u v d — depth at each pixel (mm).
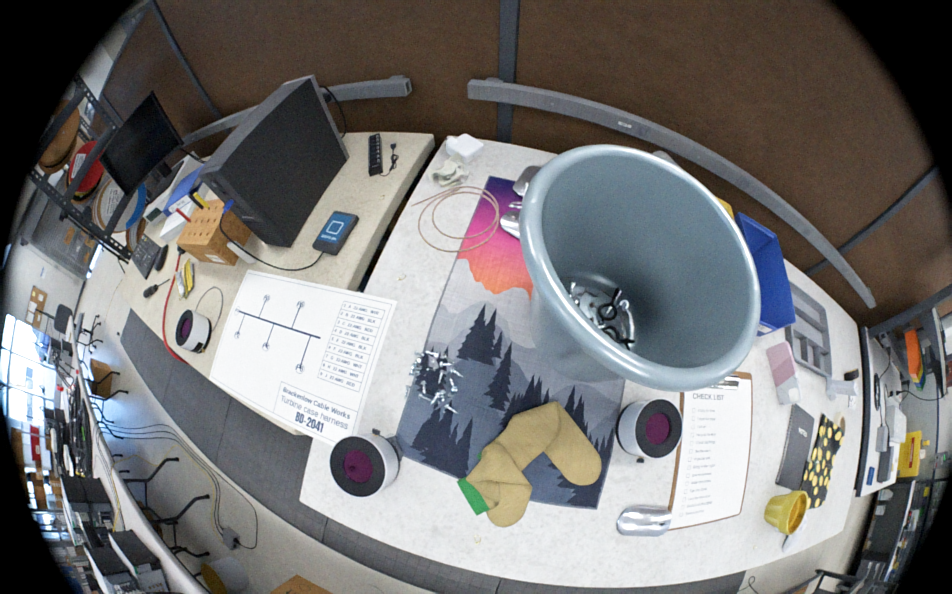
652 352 408
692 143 453
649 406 391
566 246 436
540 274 226
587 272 518
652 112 466
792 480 369
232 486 1127
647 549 378
